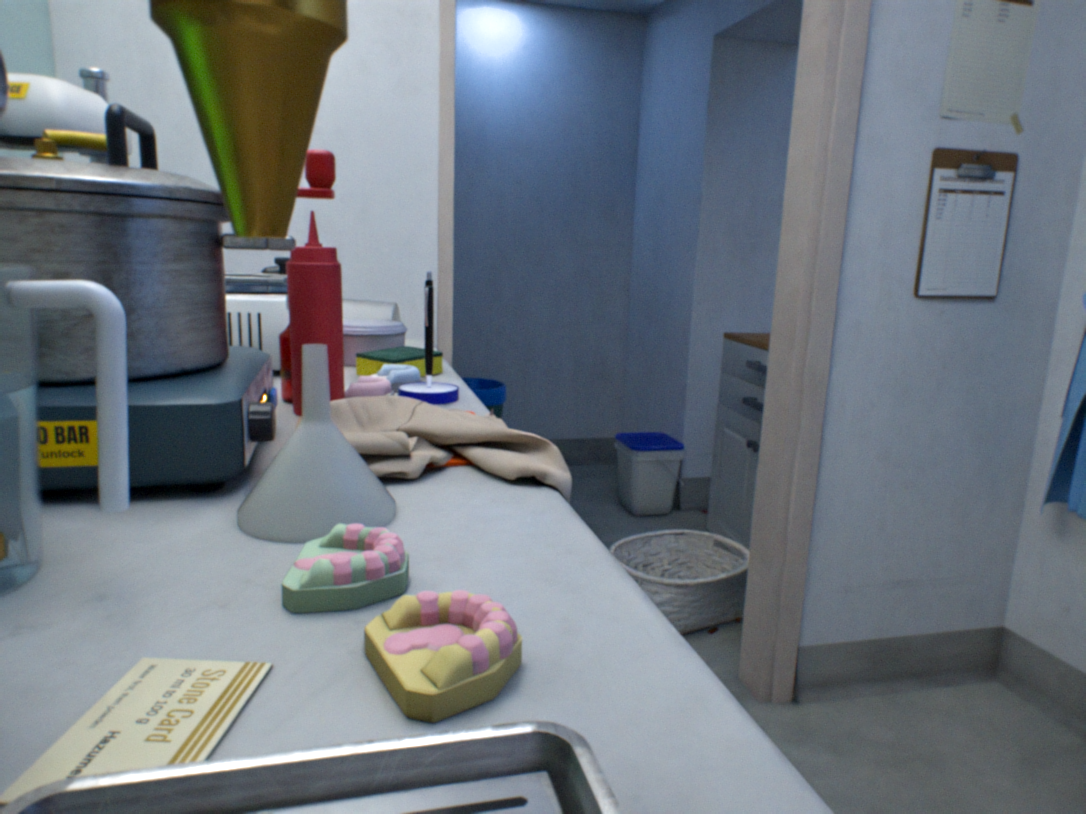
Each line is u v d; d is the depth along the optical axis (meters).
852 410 1.747
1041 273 1.794
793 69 2.965
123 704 0.286
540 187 3.537
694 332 3.091
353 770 0.220
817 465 1.738
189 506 0.505
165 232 0.533
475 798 0.215
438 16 1.366
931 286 1.720
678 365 3.207
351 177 1.386
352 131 1.371
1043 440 1.870
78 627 0.345
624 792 0.251
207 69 0.084
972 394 1.818
